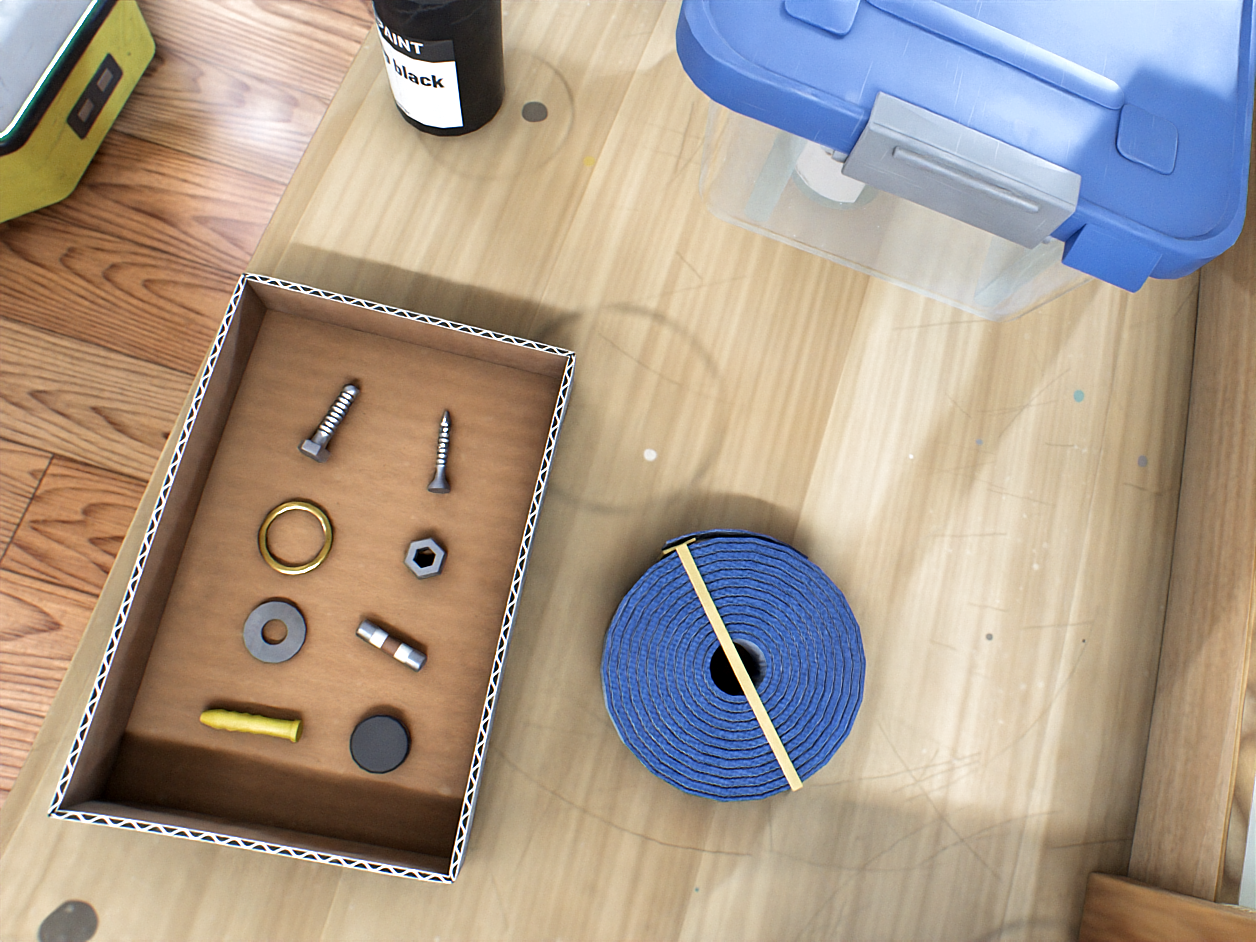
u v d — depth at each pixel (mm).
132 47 1031
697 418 378
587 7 416
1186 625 395
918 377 412
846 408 398
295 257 347
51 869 268
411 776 306
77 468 961
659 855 326
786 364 395
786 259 409
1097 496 421
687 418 377
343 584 317
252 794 289
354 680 310
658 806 331
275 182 1120
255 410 324
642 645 323
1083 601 404
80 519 948
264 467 320
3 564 913
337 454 329
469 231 371
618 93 408
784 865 338
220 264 1072
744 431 382
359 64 377
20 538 925
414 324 328
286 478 321
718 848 333
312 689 305
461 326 328
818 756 329
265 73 1153
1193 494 422
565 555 347
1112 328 449
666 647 325
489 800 315
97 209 1043
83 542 943
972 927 350
